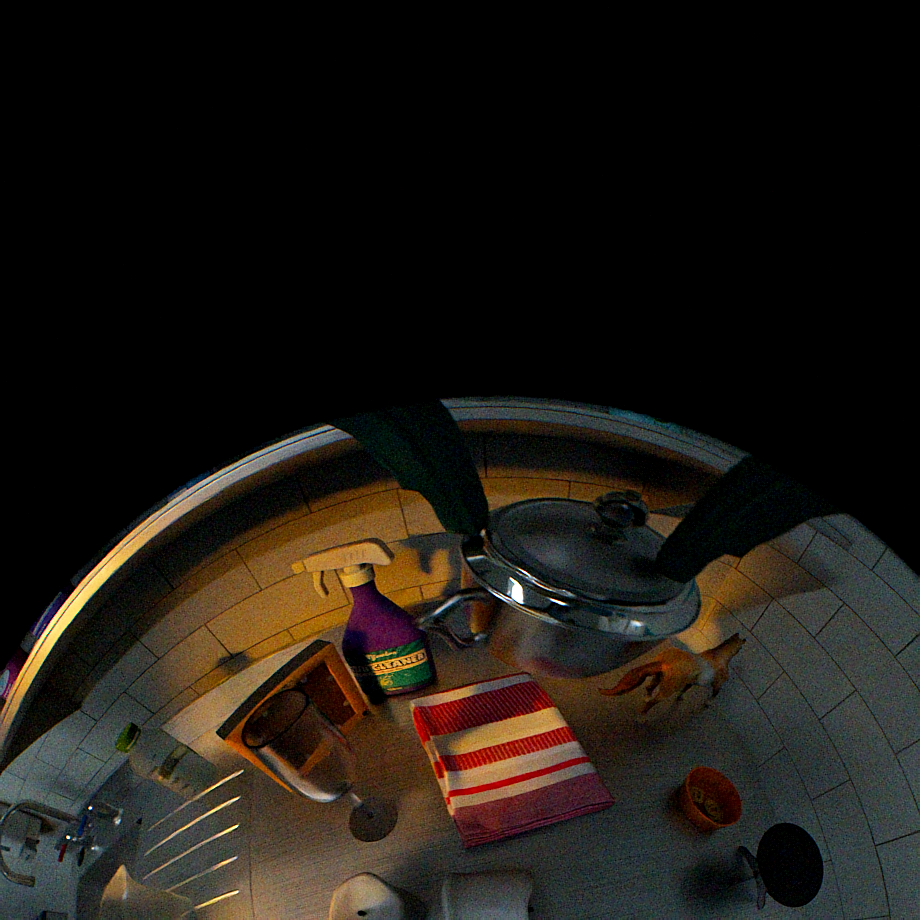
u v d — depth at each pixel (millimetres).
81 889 411
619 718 382
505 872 314
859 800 245
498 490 112
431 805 374
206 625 192
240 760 392
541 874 364
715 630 346
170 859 376
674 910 358
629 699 385
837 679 179
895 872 209
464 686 373
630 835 366
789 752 353
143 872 382
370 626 254
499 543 51
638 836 366
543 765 365
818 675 208
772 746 386
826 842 340
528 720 371
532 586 63
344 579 173
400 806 375
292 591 217
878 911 252
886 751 161
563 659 103
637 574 54
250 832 378
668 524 138
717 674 280
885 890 234
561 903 361
